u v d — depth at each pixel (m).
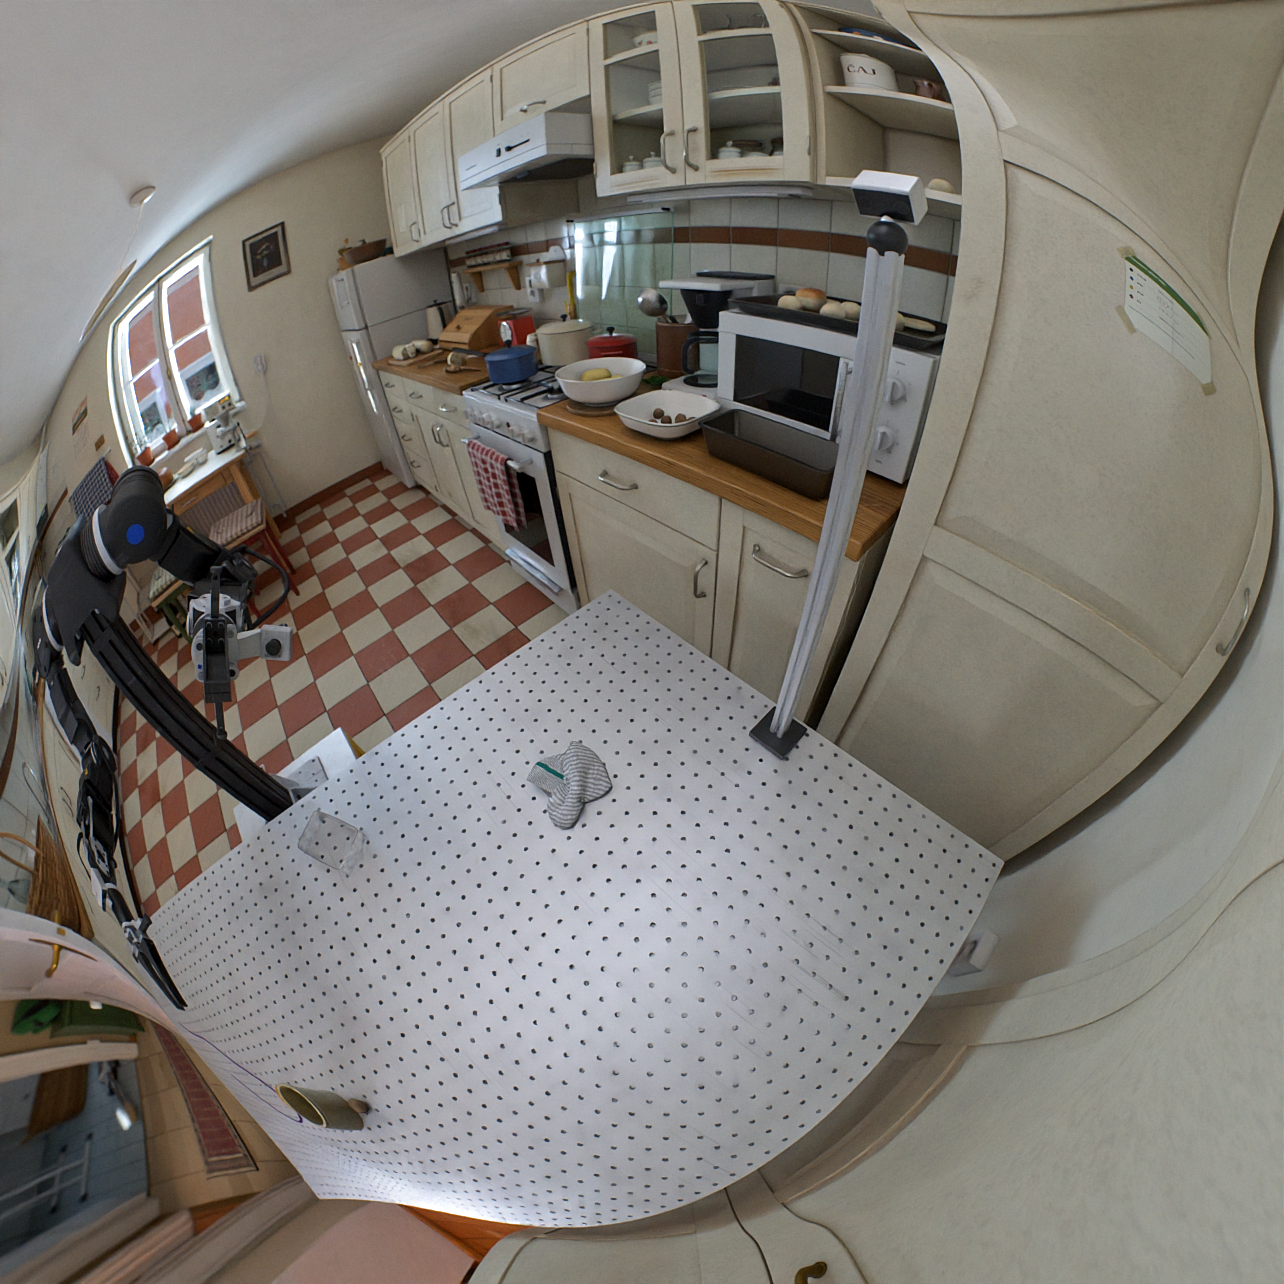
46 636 0.177
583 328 1.375
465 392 1.401
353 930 0.431
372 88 0.651
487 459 1.358
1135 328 0.241
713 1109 0.297
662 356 1.242
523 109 0.784
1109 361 0.297
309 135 0.846
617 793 0.581
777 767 0.597
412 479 2.629
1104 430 0.346
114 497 0.285
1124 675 0.448
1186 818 0.278
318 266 1.878
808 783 0.576
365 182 1.696
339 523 2.504
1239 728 0.210
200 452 1.763
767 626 0.988
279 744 1.403
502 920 0.461
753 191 0.699
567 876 0.502
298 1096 0.175
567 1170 0.225
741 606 1.022
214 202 0.799
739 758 0.610
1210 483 0.240
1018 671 0.592
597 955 0.434
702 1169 0.230
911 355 0.629
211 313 1.568
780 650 0.999
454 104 0.868
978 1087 0.211
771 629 0.984
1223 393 0.146
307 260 1.797
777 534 0.825
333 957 0.399
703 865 0.508
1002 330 0.384
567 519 1.392
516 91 0.730
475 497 1.919
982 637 0.618
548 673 0.728
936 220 0.661
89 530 0.257
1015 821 0.717
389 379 2.019
